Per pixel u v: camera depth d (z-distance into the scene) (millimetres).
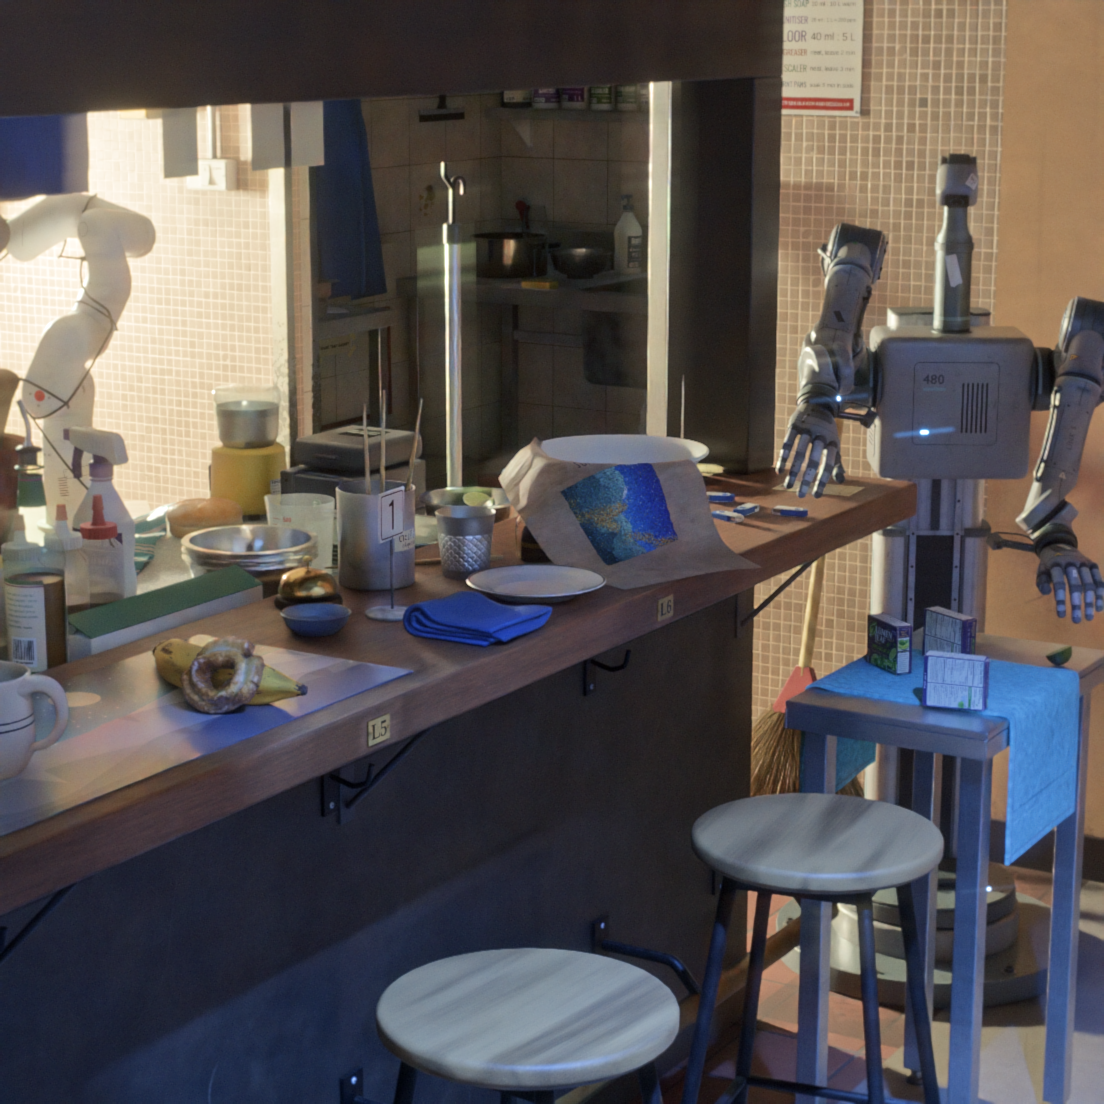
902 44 4739
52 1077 2675
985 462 4157
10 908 2173
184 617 3008
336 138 7106
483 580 3127
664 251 5091
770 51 3798
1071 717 3542
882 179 4813
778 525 3532
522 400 8104
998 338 4119
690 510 3334
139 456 5943
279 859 2989
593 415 7973
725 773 4027
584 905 3666
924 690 3377
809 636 4891
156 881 2790
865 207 4843
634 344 7209
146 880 2774
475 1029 2526
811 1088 3350
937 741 3315
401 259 7558
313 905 3062
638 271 7671
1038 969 4279
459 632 2885
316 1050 3105
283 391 5673
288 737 2510
